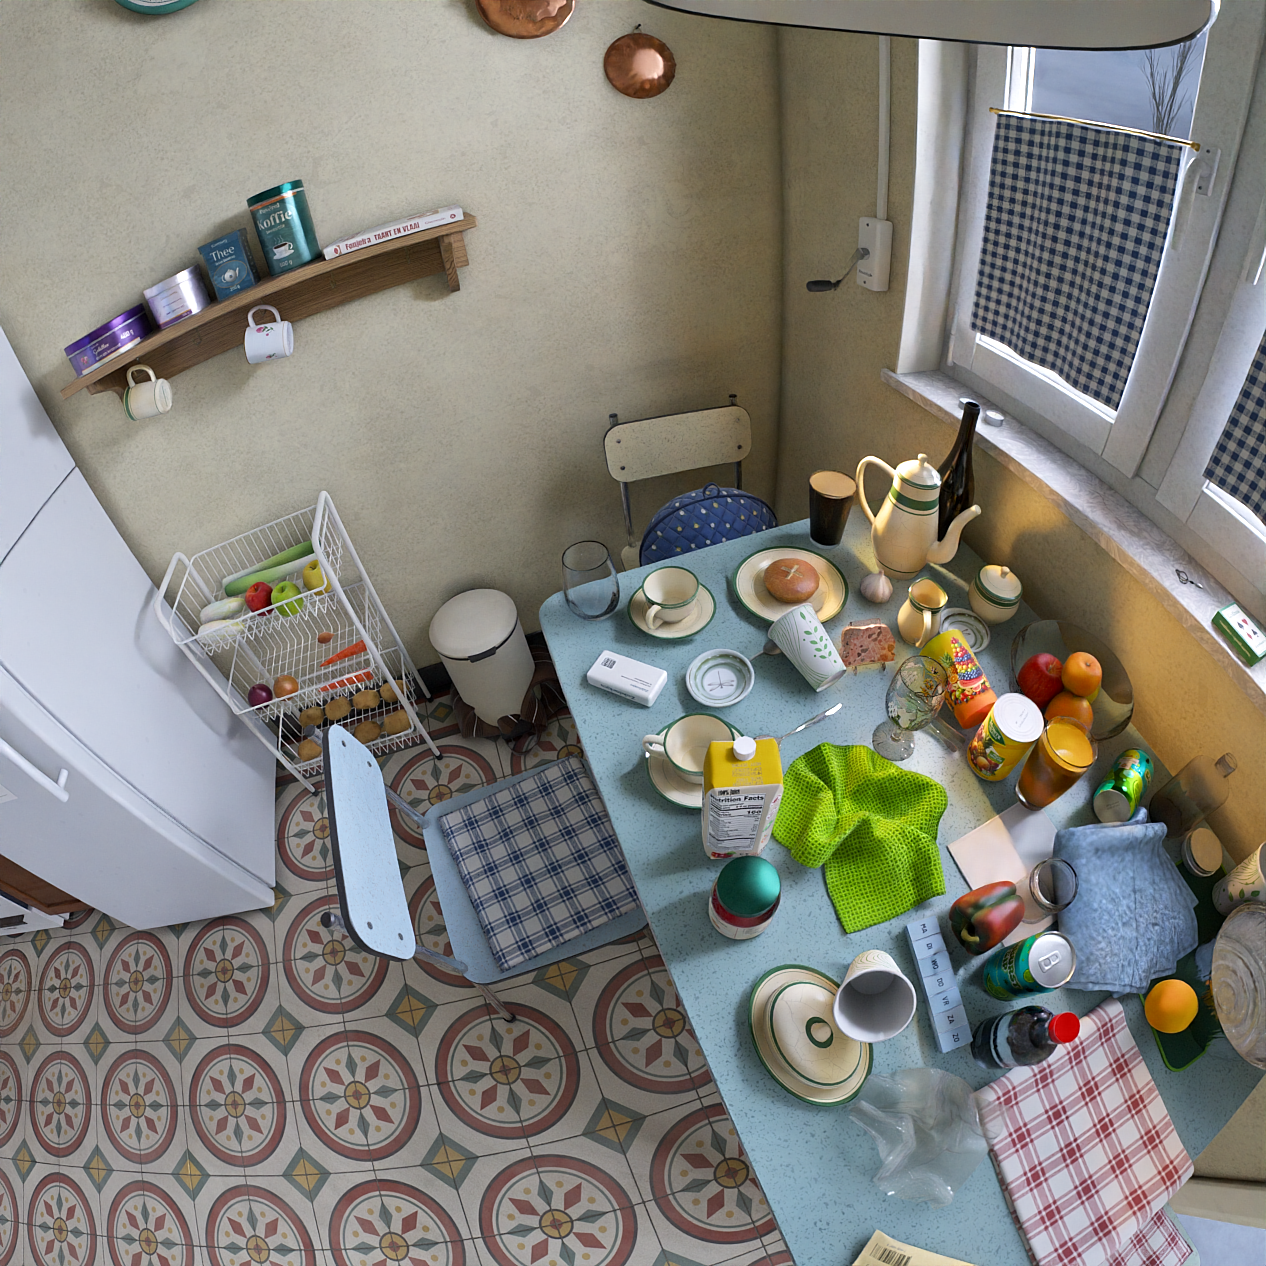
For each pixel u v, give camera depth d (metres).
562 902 0.896
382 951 0.613
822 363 1.283
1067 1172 0.308
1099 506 0.709
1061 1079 0.382
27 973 1.096
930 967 0.504
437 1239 0.753
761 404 1.539
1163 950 0.430
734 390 1.483
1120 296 0.557
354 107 0.729
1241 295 0.381
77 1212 0.607
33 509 0.760
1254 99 0.237
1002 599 0.785
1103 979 0.427
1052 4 0.181
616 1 0.705
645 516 1.690
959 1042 0.437
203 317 0.768
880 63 0.633
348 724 1.799
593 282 1.167
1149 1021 0.378
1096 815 0.594
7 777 0.703
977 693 0.689
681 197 1.070
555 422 1.393
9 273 0.606
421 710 1.814
